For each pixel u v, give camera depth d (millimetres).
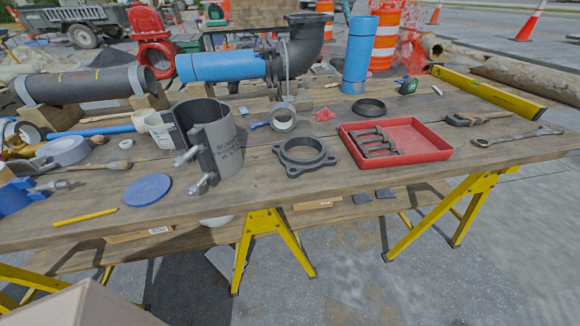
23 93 780
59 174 672
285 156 639
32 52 4452
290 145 726
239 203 555
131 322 502
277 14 2836
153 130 700
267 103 1035
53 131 851
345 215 1090
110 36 7712
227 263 1158
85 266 932
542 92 2734
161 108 953
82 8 5954
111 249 990
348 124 774
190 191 519
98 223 521
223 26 2910
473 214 1000
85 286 408
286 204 590
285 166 646
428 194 1178
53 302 388
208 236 1024
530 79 2807
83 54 5505
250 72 864
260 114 946
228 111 595
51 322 364
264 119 908
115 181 637
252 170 653
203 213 550
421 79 1214
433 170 624
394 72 3678
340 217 1081
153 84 937
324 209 1124
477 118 792
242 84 2320
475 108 916
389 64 3664
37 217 542
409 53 3872
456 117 827
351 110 944
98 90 820
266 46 792
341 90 1113
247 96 1111
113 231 531
